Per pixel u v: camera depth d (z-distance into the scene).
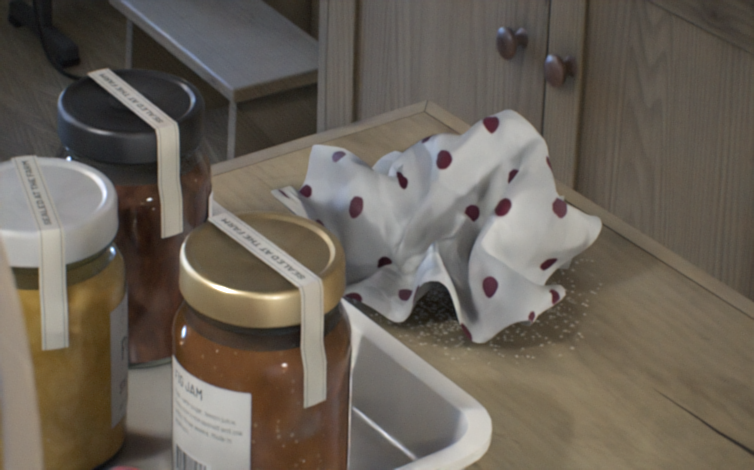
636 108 2.558
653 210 2.567
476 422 0.933
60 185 0.943
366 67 2.982
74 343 0.921
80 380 0.928
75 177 0.950
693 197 2.508
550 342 1.072
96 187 0.942
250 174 1.212
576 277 1.129
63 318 0.914
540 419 1.013
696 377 1.050
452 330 1.078
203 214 1.022
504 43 2.667
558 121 2.665
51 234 0.904
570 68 2.617
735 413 1.024
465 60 2.803
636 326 1.089
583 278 1.128
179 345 0.895
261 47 3.296
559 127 2.666
